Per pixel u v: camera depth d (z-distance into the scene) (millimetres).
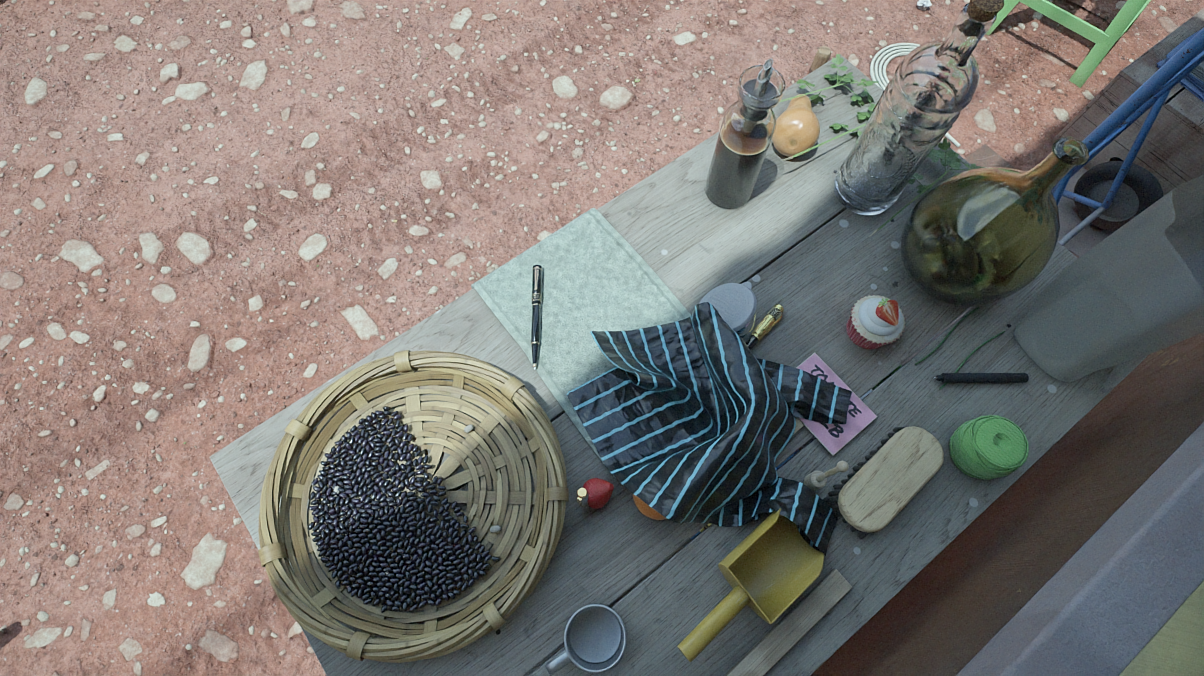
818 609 694
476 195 1770
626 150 1828
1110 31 1785
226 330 1612
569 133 1855
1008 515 837
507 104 1892
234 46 1971
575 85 1913
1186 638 441
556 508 702
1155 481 520
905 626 766
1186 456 520
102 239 1703
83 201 1751
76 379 1555
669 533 735
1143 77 1592
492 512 736
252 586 1378
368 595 692
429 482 740
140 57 1952
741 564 718
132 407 1534
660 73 1944
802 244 882
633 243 881
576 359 811
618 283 853
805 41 1991
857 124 963
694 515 704
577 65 1949
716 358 736
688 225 893
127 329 1604
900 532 738
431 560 706
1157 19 2034
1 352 1581
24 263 1676
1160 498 490
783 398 743
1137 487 649
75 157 1809
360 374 760
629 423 777
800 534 712
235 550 1406
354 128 1852
